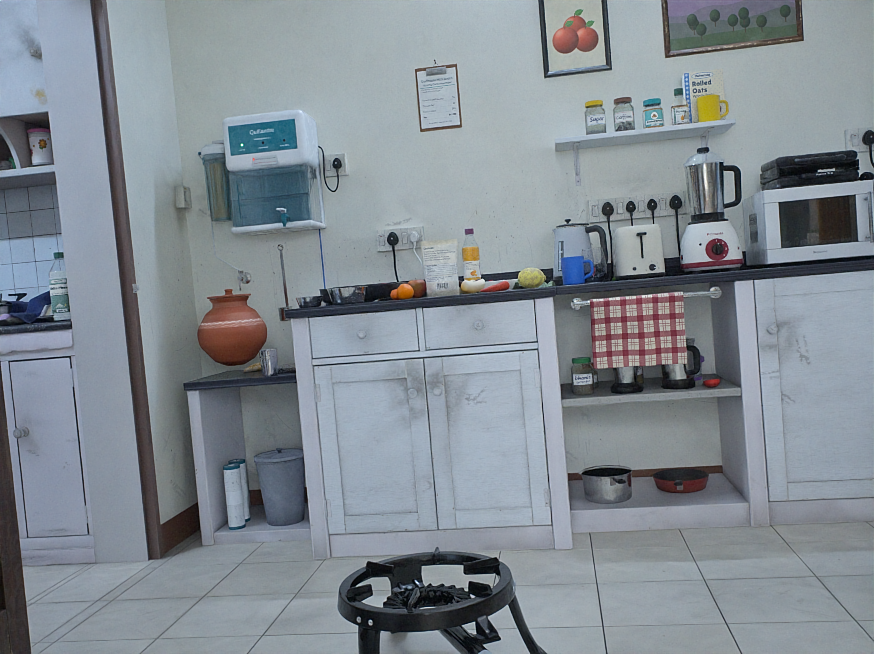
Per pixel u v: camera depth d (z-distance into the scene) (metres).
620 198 3.172
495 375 2.706
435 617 1.714
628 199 3.168
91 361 2.958
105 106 2.912
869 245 2.725
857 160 2.786
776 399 2.735
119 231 2.931
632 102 3.180
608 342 2.730
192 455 3.333
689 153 3.162
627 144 3.192
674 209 3.137
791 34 3.082
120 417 2.955
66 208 2.938
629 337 2.720
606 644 1.983
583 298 3.248
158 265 3.173
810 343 2.718
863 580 2.244
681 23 3.132
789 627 1.994
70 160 2.925
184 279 3.386
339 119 3.341
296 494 3.120
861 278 2.678
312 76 3.346
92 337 2.952
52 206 3.524
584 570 2.494
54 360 2.984
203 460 3.078
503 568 1.940
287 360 3.428
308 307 2.792
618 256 2.881
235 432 3.379
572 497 3.034
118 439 2.961
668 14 3.137
